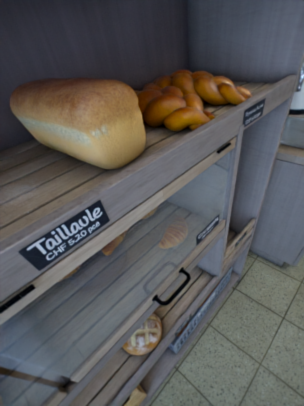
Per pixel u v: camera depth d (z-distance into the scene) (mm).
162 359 1068
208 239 617
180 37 675
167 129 440
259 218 1325
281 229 1263
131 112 299
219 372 1086
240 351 1143
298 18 507
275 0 514
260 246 1472
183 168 364
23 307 247
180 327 807
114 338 448
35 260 230
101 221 276
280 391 1006
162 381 1002
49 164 383
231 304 1333
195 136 350
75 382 420
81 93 259
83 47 490
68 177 335
